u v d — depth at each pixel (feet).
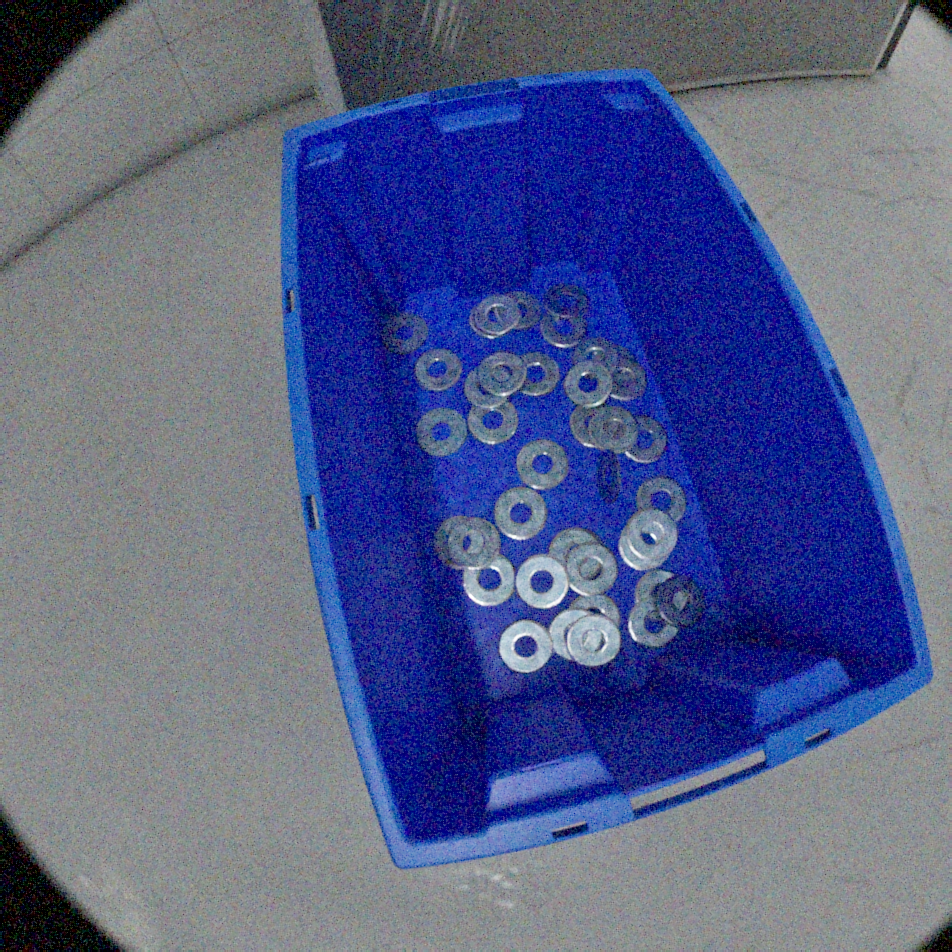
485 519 1.498
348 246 1.347
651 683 1.344
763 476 1.150
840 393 0.863
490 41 1.457
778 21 1.719
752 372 1.094
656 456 1.557
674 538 1.473
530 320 1.667
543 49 1.577
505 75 1.637
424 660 1.126
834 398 0.845
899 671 0.723
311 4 1.030
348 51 1.257
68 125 1.481
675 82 1.987
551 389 1.616
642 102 1.115
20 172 1.504
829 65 2.125
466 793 0.846
